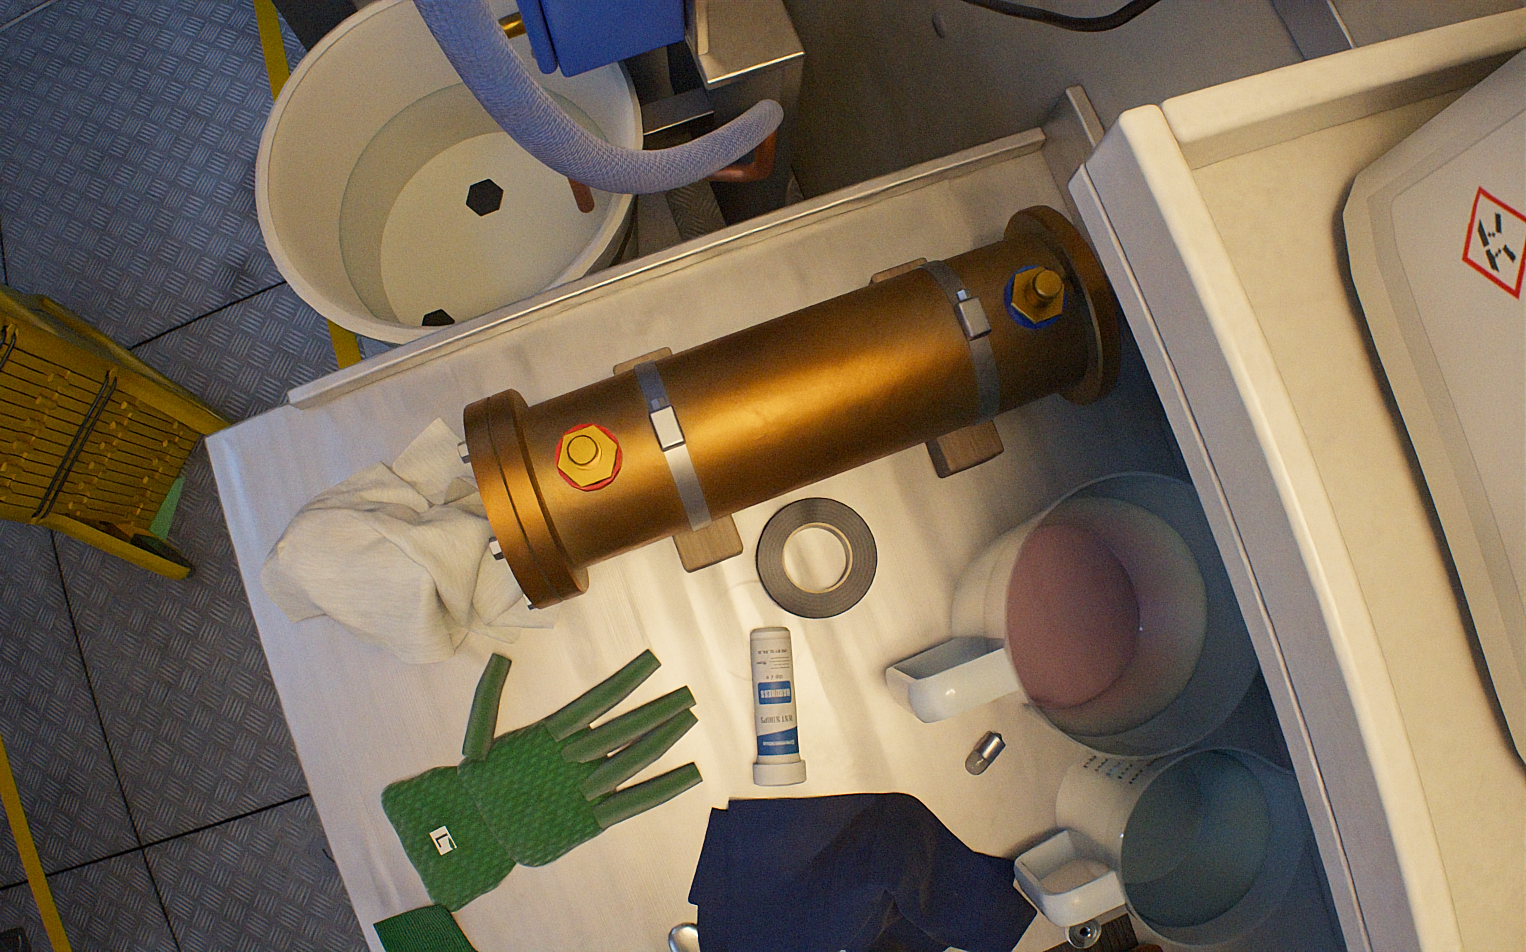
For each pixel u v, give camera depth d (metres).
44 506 1.264
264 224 0.832
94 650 1.534
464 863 0.649
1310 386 0.252
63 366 1.181
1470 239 0.198
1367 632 0.213
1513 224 0.184
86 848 1.483
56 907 1.463
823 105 1.360
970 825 0.677
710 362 0.591
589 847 0.667
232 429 0.700
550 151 0.370
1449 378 0.219
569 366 0.715
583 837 0.657
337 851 0.659
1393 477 0.249
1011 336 0.591
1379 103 0.252
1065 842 0.643
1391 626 0.243
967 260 0.614
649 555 0.697
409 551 0.600
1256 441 0.222
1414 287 0.222
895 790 0.679
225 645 1.546
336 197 0.976
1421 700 0.241
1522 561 0.210
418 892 0.658
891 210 0.739
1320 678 0.224
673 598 0.694
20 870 1.469
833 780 0.679
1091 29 0.463
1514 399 0.198
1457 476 0.226
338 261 0.965
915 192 0.742
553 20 0.536
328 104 0.905
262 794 1.513
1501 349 0.198
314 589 0.623
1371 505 0.248
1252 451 0.225
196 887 1.484
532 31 0.546
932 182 0.738
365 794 0.666
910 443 0.618
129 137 1.669
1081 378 0.626
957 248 0.737
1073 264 0.584
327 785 0.666
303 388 0.684
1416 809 0.207
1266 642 0.246
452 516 0.624
